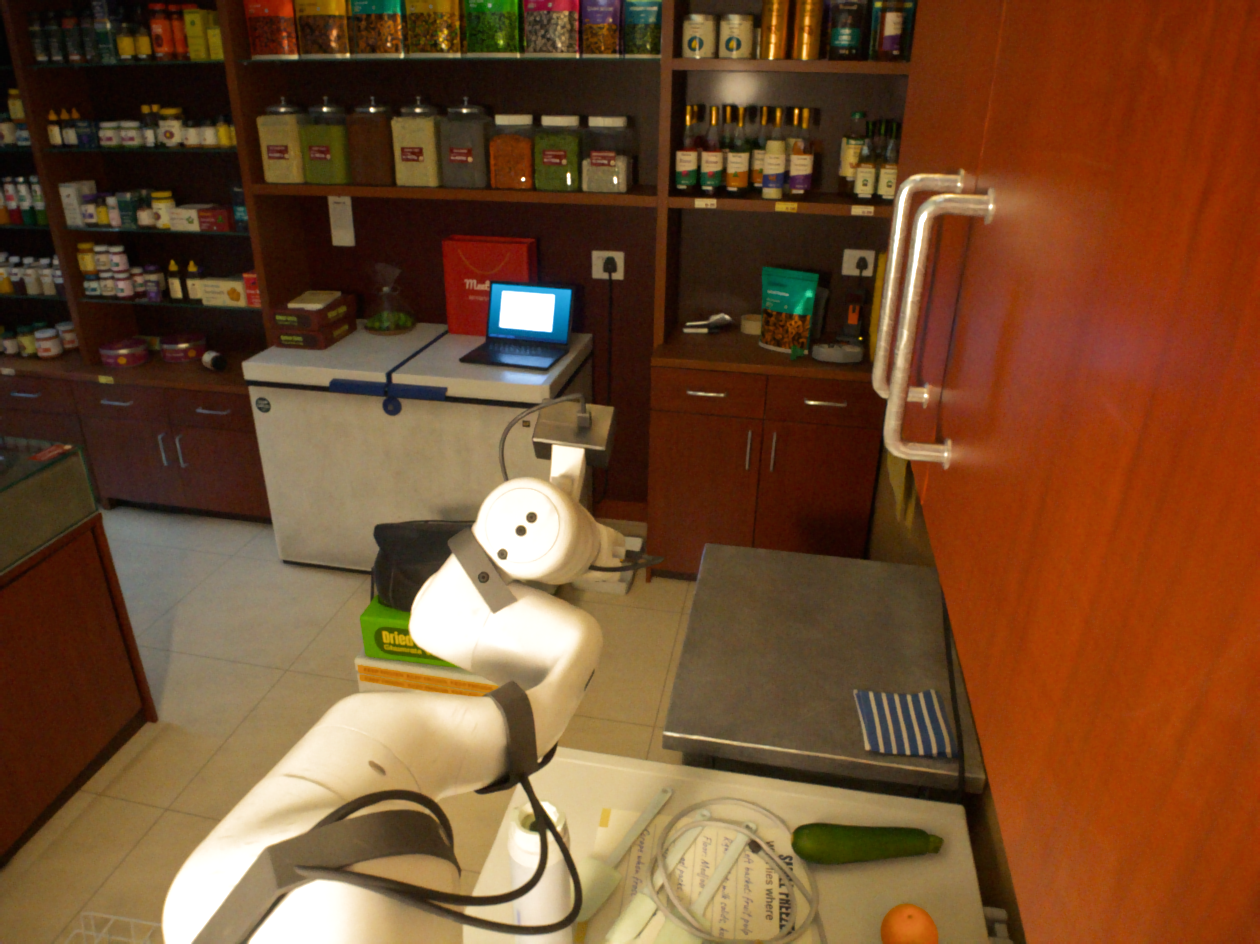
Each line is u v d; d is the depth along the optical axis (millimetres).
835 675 1437
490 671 603
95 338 3554
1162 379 201
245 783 2308
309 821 378
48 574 2067
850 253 3049
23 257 3761
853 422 2818
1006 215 368
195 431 3433
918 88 696
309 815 387
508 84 3050
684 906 1040
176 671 2736
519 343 3132
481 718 508
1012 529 317
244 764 2372
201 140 3078
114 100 3368
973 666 354
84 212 3295
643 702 2640
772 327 2919
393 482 3052
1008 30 389
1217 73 183
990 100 422
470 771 512
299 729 2506
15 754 1990
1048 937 236
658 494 3073
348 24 2910
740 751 1294
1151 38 222
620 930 997
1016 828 275
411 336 3271
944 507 447
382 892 347
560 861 824
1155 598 194
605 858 1105
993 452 356
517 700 522
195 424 3419
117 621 2363
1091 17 272
